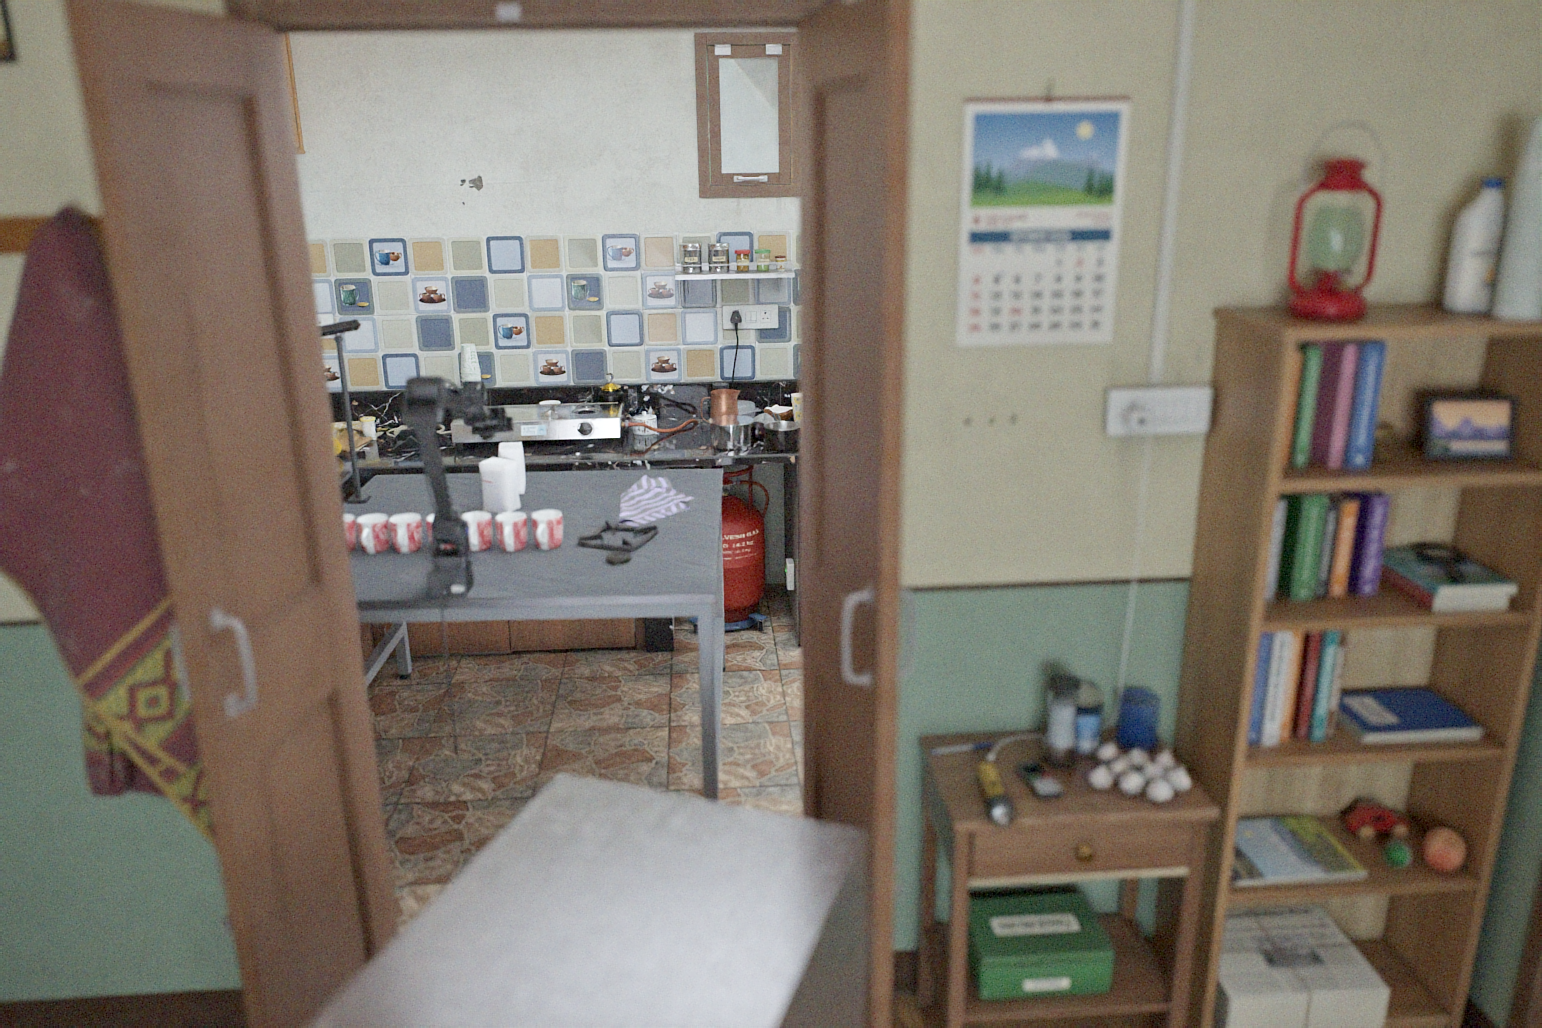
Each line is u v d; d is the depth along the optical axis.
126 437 1.948
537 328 4.626
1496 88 2.073
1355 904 2.576
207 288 1.738
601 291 4.598
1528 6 2.034
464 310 4.584
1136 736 2.300
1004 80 2.012
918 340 2.140
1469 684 2.283
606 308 4.621
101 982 2.433
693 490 3.747
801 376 2.113
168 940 2.413
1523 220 1.928
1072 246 2.103
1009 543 2.274
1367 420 2.036
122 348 1.959
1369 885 2.266
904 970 2.563
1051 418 2.203
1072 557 2.292
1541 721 2.157
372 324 4.577
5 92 1.910
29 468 1.919
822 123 1.891
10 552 1.965
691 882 1.701
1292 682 2.180
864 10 1.616
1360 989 2.311
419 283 4.542
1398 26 2.030
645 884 1.698
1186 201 2.096
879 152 1.604
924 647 2.329
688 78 4.388
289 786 2.005
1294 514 2.152
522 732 3.771
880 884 1.927
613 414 4.367
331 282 4.518
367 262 4.504
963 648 2.335
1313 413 2.122
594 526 3.402
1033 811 2.105
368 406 4.658
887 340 1.651
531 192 4.473
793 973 1.510
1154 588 2.324
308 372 2.022
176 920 2.400
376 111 4.348
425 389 2.675
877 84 1.589
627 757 3.606
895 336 1.652
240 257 1.824
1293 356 1.920
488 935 1.592
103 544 1.942
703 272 4.533
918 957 2.529
